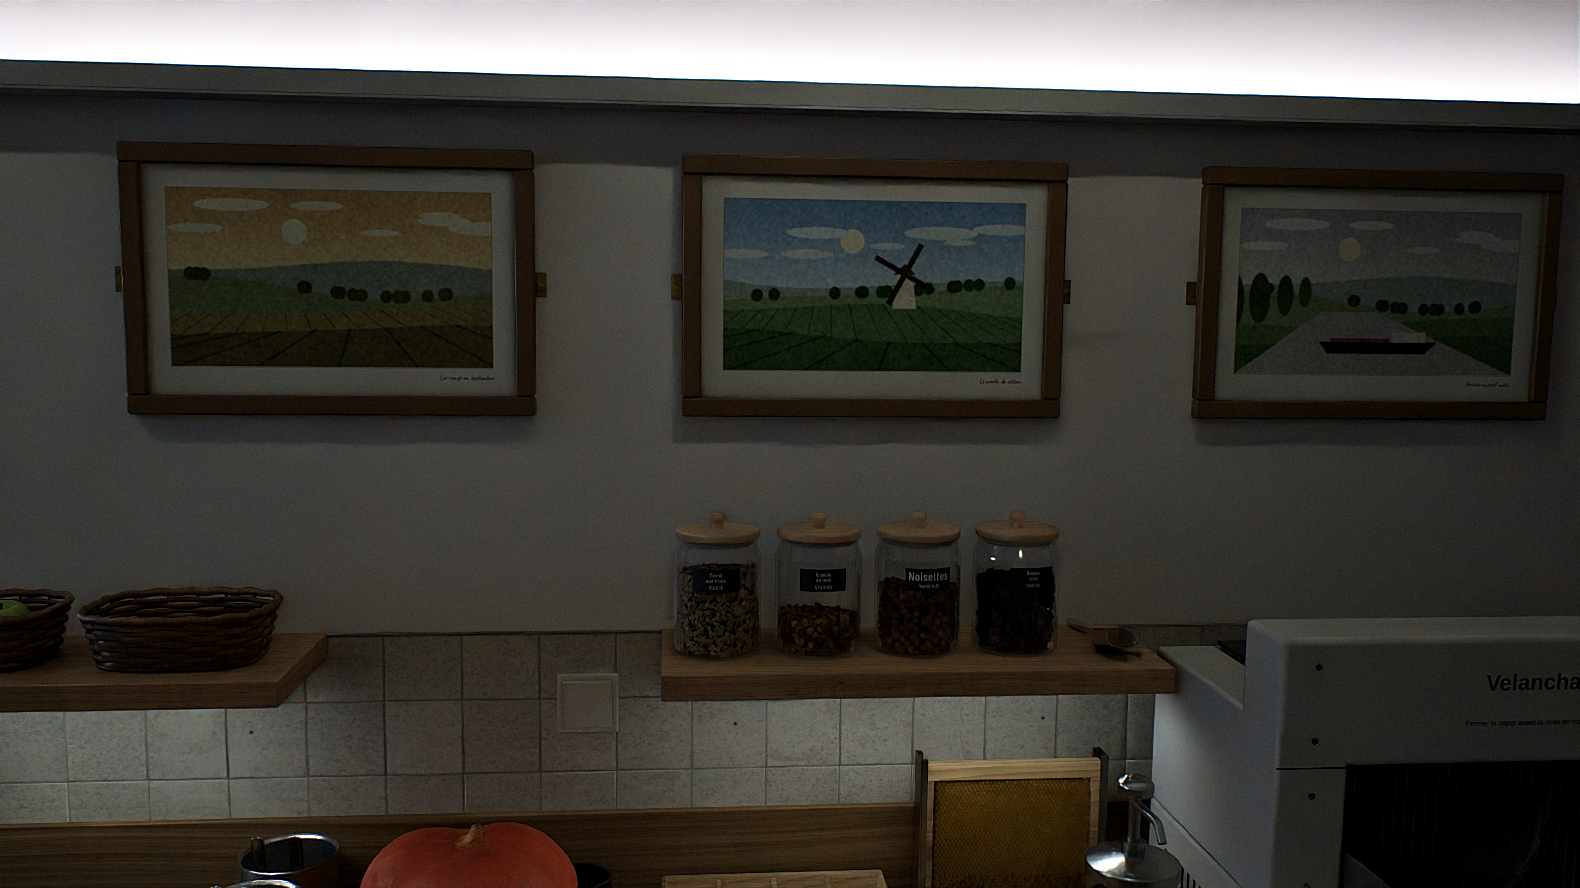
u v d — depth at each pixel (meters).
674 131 1.654
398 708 1.697
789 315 1.682
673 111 1.646
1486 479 1.808
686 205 1.645
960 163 1.671
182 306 1.611
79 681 1.456
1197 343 1.734
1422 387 1.772
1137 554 1.773
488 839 1.521
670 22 1.639
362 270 1.626
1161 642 1.785
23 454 1.624
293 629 1.678
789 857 1.755
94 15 1.575
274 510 1.660
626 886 1.738
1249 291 1.735
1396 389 1.769
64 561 1.642
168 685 1.454
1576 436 1.814
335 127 1.615
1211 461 1.768
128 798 1.677
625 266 1.667
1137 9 1.692
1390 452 1.791
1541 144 1.762
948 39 1.673
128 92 1.546
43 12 1.570
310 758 1.693
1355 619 1.409
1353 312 1.752
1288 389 1.755
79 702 1.447
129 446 1.634
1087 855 1.497
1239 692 1.469
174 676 1.480
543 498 1.690
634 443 1.693
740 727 1.742
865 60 1.666
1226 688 1.484
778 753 1.751
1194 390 1.743
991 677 1.543
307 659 1.588
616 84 1.587
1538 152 1.763
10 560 1.636
